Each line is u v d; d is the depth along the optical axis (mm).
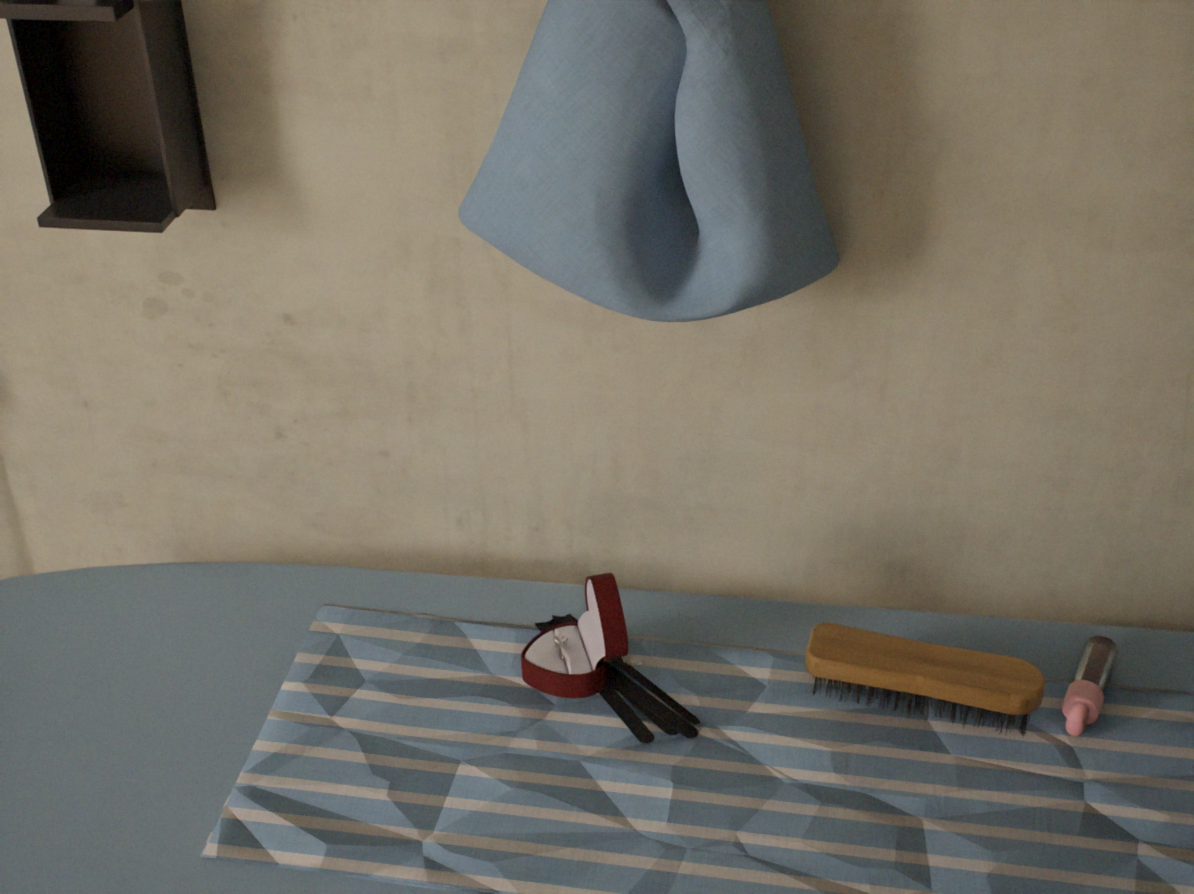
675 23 854
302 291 1082
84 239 1083
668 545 1167
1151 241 965
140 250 1082
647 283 937
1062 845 894
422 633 1071
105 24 980
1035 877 873
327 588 1122
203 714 1008
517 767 957
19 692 1030
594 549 1180
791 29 920
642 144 890
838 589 1167
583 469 1137
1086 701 967
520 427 1123
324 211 1041
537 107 895
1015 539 1115
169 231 1069
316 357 1113
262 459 1177
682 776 948
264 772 955
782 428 1089
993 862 883
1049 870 877
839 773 948
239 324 1106
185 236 1069
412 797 935
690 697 1009
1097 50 900
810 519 1132
